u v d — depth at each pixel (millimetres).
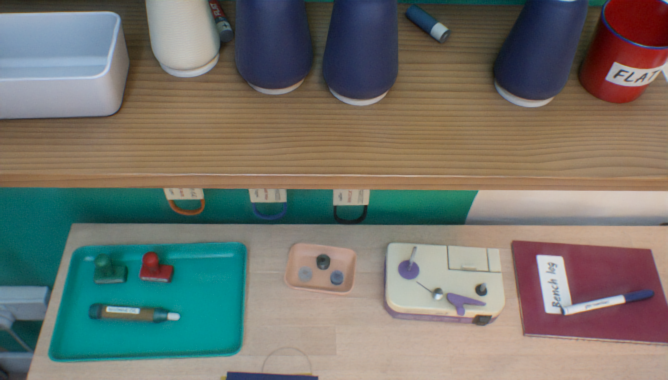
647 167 471
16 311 1123
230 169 458
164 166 458
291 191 862
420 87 517
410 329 802
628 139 488
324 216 920
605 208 910
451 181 465
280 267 852
